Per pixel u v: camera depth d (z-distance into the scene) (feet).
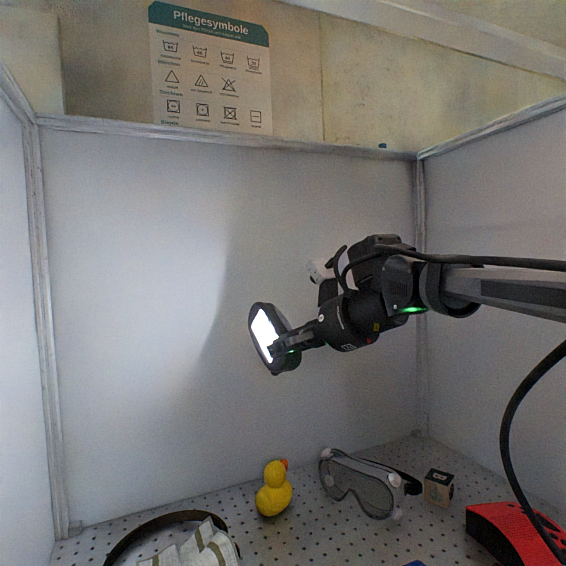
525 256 2.241
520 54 1.544
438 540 1.941
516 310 0.816
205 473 2.423
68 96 3.533
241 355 2.491
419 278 1.113
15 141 1.782
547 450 2.181
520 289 0.789
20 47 2.852
